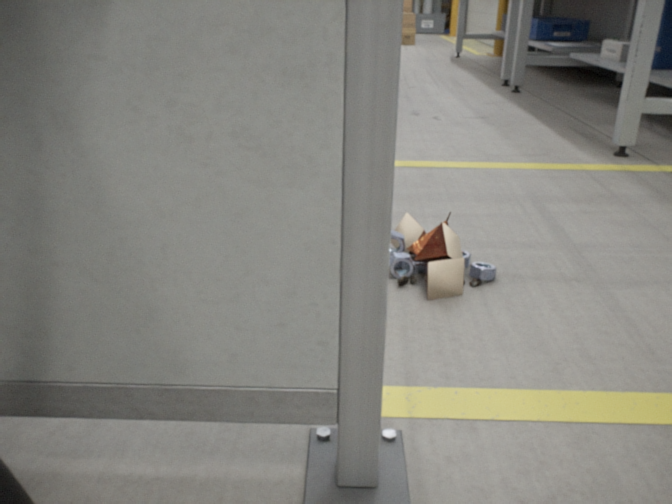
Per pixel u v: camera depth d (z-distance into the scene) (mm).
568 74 3761
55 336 542
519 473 631
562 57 2977
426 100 2793
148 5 436
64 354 549
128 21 441
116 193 490
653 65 2305
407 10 5947
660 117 2478
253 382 555
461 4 4513
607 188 1563
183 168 481
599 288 1031
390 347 852
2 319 537
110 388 562
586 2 4023
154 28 442
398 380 780
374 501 584
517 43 2960
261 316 529
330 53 446
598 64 2622
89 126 470
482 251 1172
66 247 509
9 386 564
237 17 438
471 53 4975
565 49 3215
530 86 3256
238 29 441
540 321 925
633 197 1496
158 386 560
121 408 570
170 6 436
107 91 460
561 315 943
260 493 602
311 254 506
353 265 509
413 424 701
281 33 441
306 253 506
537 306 969
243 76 453
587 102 2799
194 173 482
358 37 441
